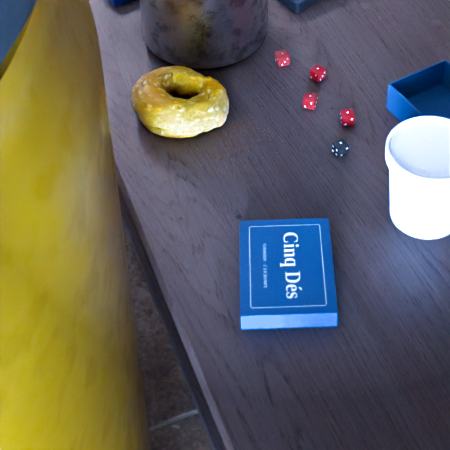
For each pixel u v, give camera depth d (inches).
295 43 58.01
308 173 50.48
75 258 27.97
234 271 45.91
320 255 45.54
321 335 43.45
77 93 28.64
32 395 26.46
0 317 24.18
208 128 52.11
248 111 53.75
